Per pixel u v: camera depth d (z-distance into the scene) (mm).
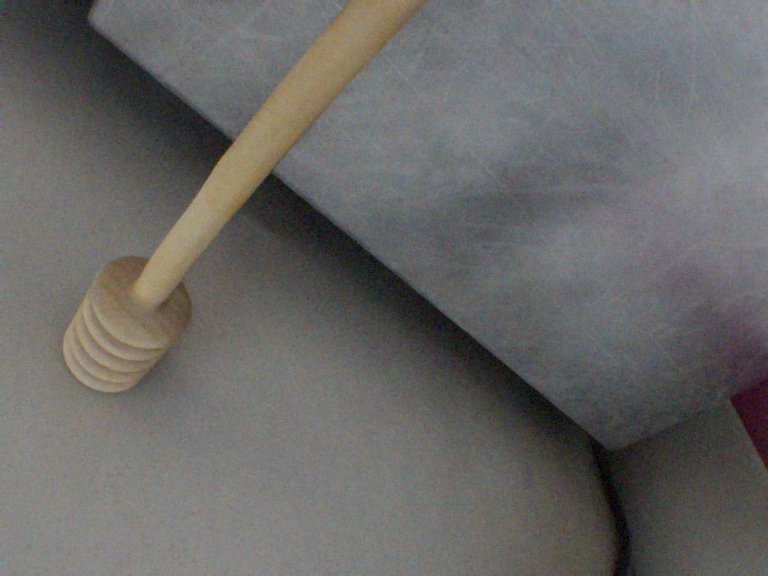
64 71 123
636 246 157
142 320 76
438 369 199
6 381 72
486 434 199
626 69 116
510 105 126
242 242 148
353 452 132
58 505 68
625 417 231
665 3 103
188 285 120
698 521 226
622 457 289
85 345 77
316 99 53
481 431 197
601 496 264
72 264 96
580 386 213
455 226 155
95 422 82
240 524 93
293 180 145
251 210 161
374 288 196
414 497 141
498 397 229
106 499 75
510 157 137
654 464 269
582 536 214
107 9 109
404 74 122
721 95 118
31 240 90
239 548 90
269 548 95
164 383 99
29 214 93
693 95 119
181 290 86
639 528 251
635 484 270
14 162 95
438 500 148
